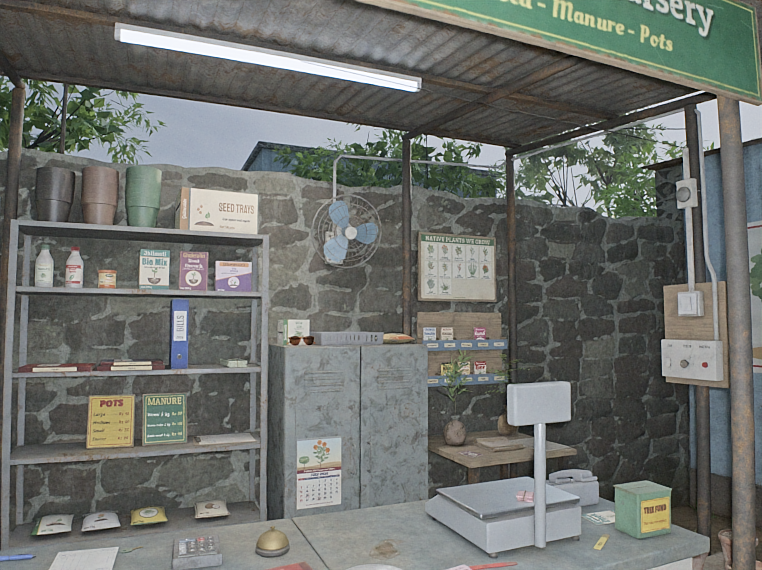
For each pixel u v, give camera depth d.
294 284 3.088
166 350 2.794
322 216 2.918
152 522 2.431
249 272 2.708
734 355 1.387
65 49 2.230
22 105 2.512
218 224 2.608
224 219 2.622
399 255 3.343
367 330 3.227
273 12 1.853
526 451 2.868
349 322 3.193
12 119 2.486
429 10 1.032
